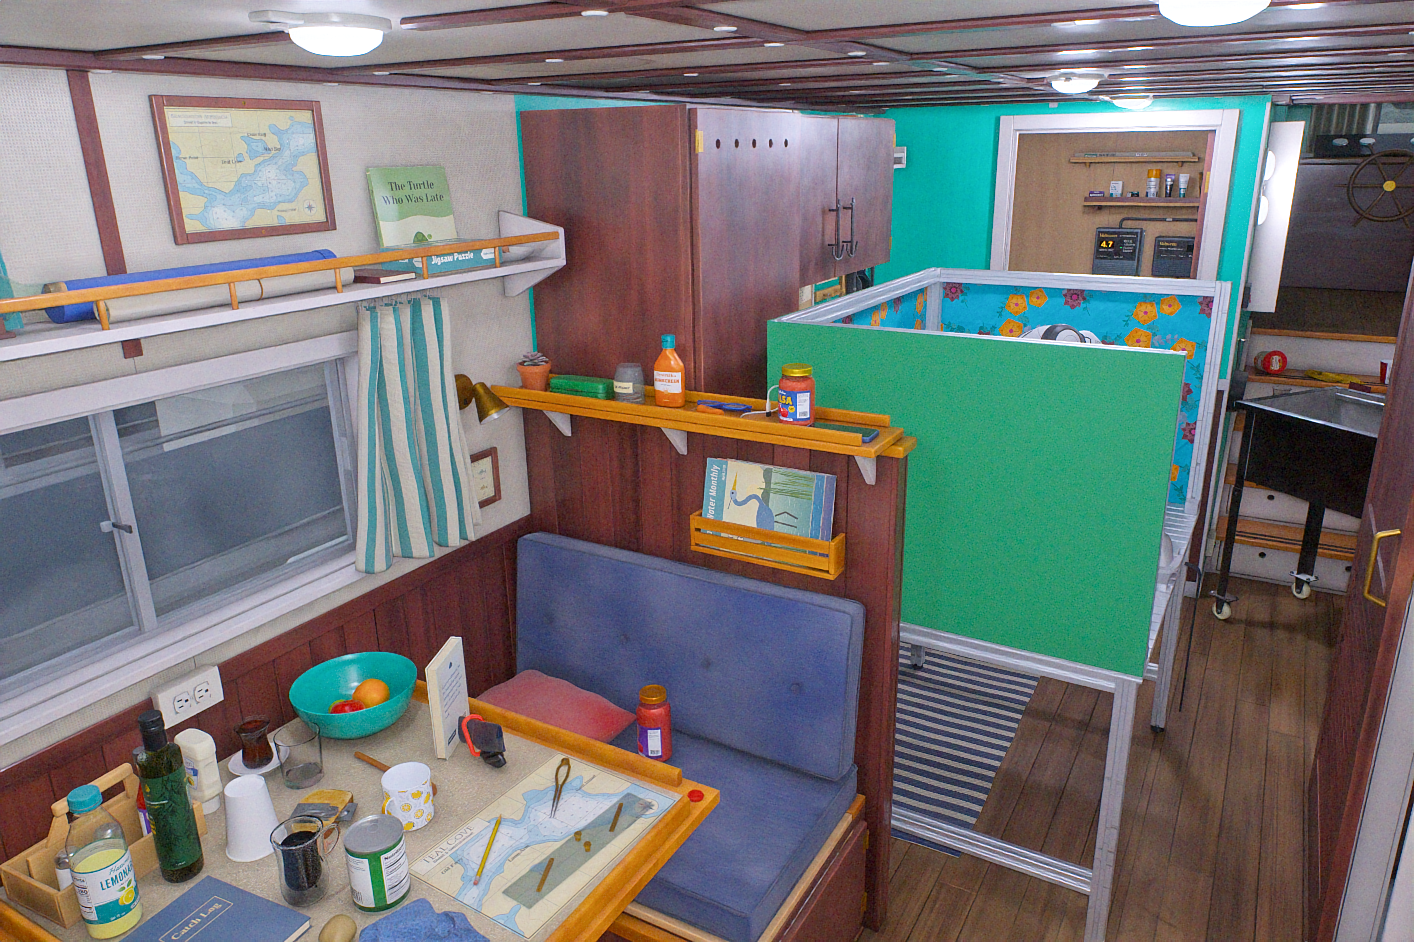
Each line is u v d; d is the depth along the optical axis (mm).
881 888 2364
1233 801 2852
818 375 2233
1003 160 4018
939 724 3247
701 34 1373
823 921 2097
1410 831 1399
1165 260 5421
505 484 2495
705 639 2270
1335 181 5867
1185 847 2670
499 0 1033
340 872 1570
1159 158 5333
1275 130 3779
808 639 2135
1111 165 5516
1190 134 5283
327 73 1812
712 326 2316
